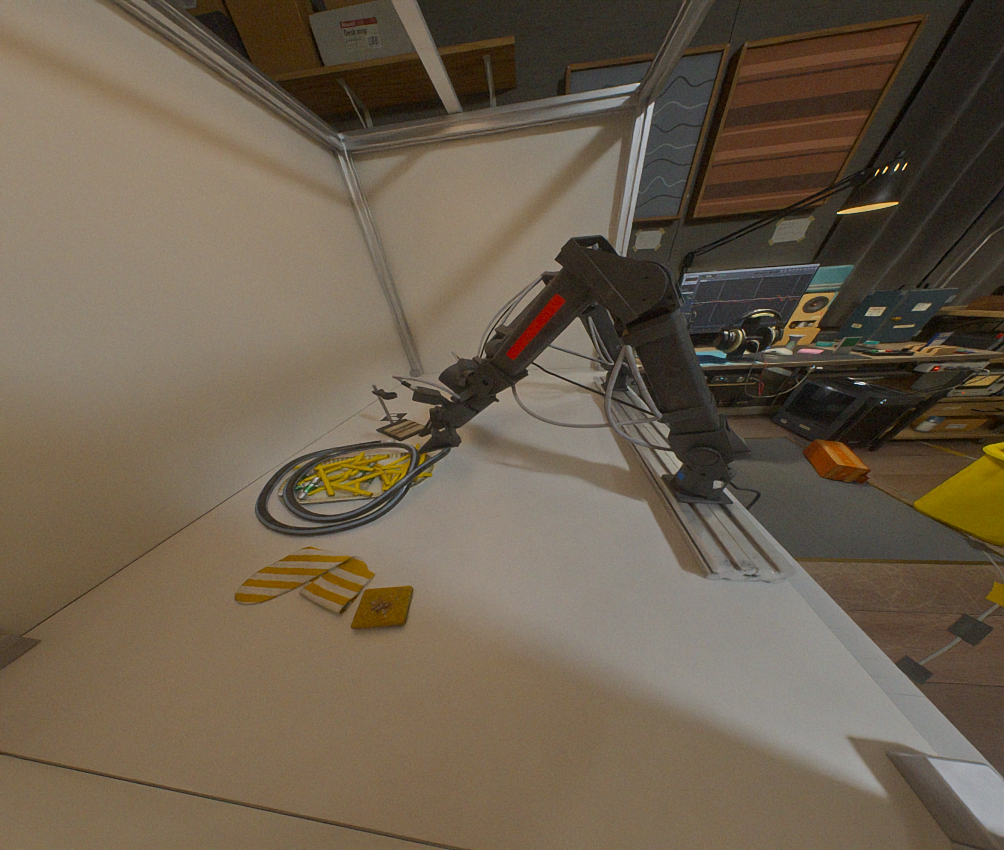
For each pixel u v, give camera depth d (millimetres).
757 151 1124
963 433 1530
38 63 322
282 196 628
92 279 360
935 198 1186
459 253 955
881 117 1081
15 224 308
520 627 285
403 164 811
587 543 373
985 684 676
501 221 882
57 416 334
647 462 489
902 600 858
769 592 300
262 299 582
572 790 190
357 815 186
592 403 828
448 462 581
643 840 171
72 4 346
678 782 190
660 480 436
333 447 678
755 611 284
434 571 350
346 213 837
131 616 322
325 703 240
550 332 340
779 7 931
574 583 324
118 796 181
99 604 339
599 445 604
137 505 400
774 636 263
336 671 261
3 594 300
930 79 997
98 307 365
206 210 484
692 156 1147
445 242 936
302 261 681
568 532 393
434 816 184
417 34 492
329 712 235
